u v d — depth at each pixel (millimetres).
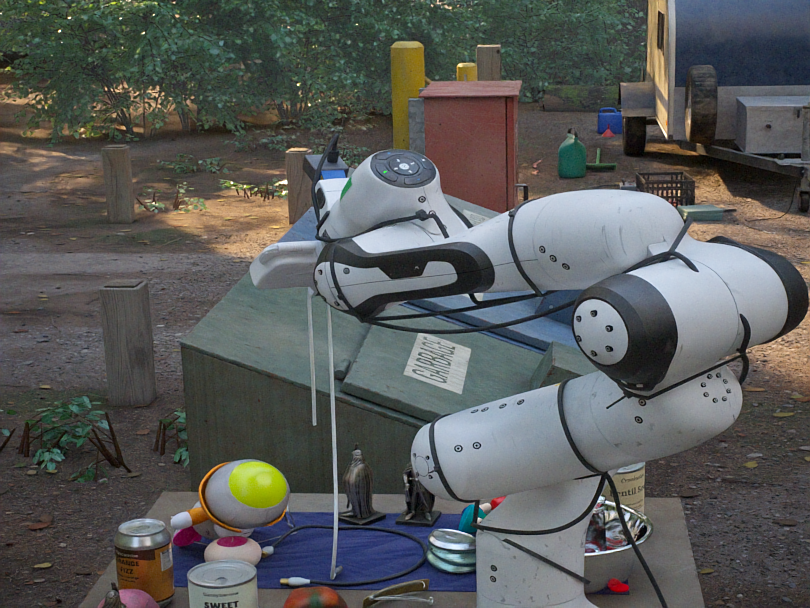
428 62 15687
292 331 2640
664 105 10880
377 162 1643
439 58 15666
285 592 1954
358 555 2067
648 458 1433
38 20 13459
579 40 17563
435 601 1919
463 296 3213
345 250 1598
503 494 1557
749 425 5298
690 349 1306
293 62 14288
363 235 1636
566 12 18127
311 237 3356
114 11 13606
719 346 1323
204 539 2135
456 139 4947
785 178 10952
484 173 4970
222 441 2432
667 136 10582
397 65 5432
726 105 10489
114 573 2026
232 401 2411
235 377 2400
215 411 2418
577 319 1319
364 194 1651
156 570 1887
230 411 2416
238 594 1749
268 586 1971
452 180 4986
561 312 3276
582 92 15710
